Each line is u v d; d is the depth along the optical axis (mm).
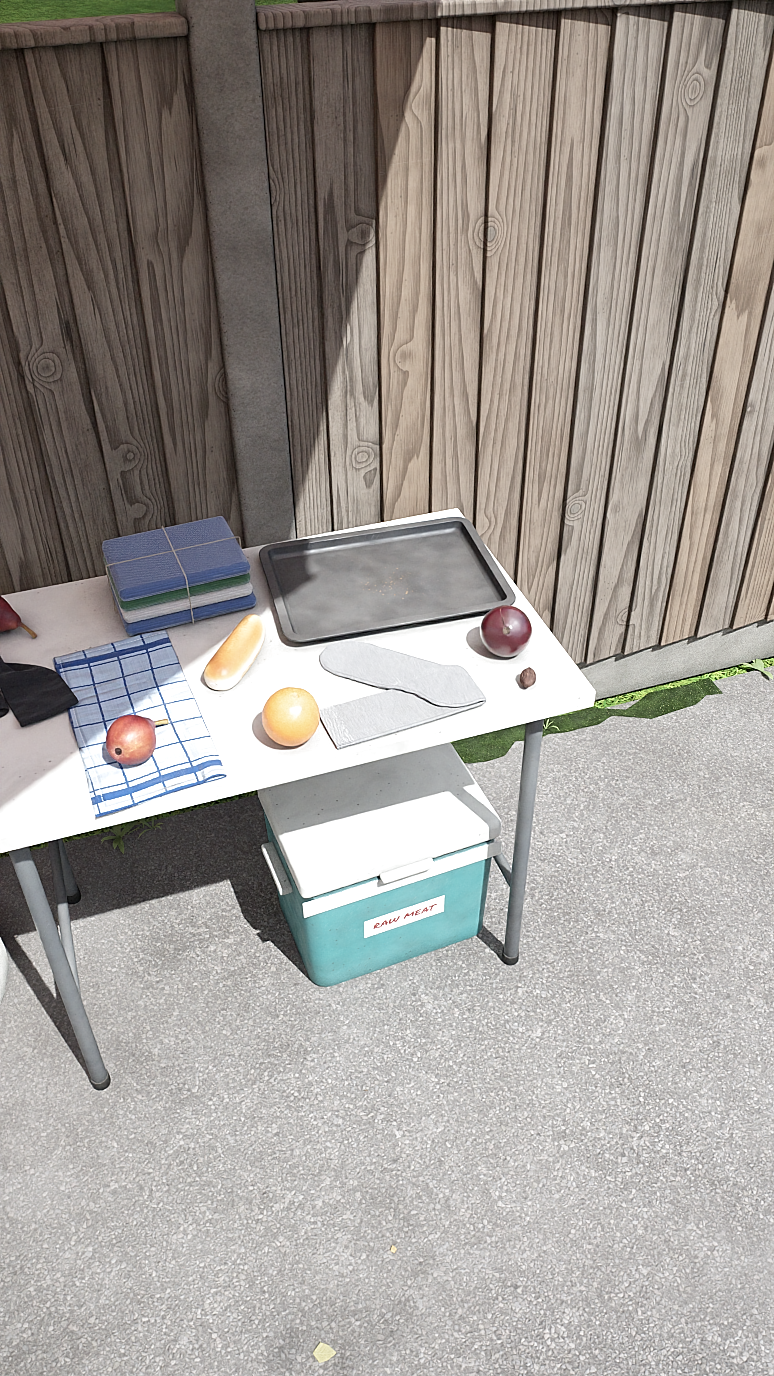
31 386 1715
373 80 1614
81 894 2227
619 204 1862
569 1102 1870
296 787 1994
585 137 1772
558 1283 1643
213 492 1951
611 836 2339
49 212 1577
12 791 1455
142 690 1610
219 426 1879
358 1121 1847
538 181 1795
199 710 1577
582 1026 1984
